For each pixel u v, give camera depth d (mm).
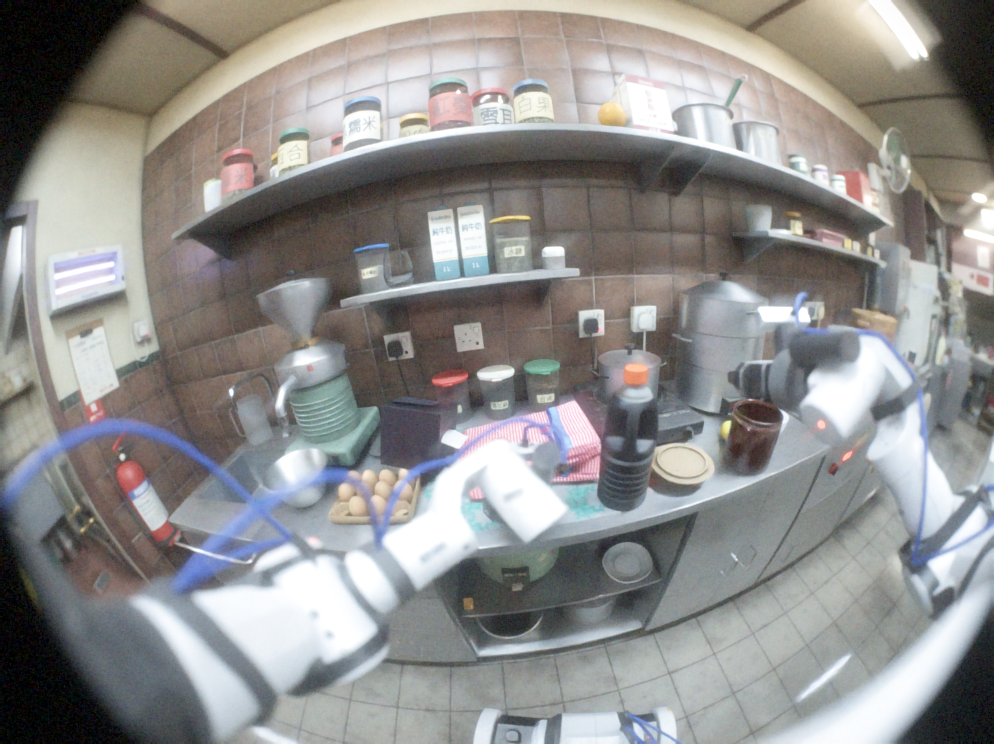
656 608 749
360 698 639
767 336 1112
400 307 952
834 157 791
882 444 163
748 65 647
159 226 668
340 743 428
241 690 57
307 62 572
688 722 469
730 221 926
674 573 667
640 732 264
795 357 259
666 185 873
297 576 183
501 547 517
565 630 872
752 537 673
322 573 203
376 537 228
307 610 169
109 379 532
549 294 984
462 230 775
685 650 750
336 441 773
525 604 711
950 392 875
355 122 539
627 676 717
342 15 501
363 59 615
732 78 688
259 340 927
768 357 1151
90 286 387
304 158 580
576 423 719
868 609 460
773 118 747
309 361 689
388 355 942
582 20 612
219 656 61
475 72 691
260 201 622
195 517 510
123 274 542
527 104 577
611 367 824
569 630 870
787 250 976
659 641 822
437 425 655
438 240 781
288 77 581
